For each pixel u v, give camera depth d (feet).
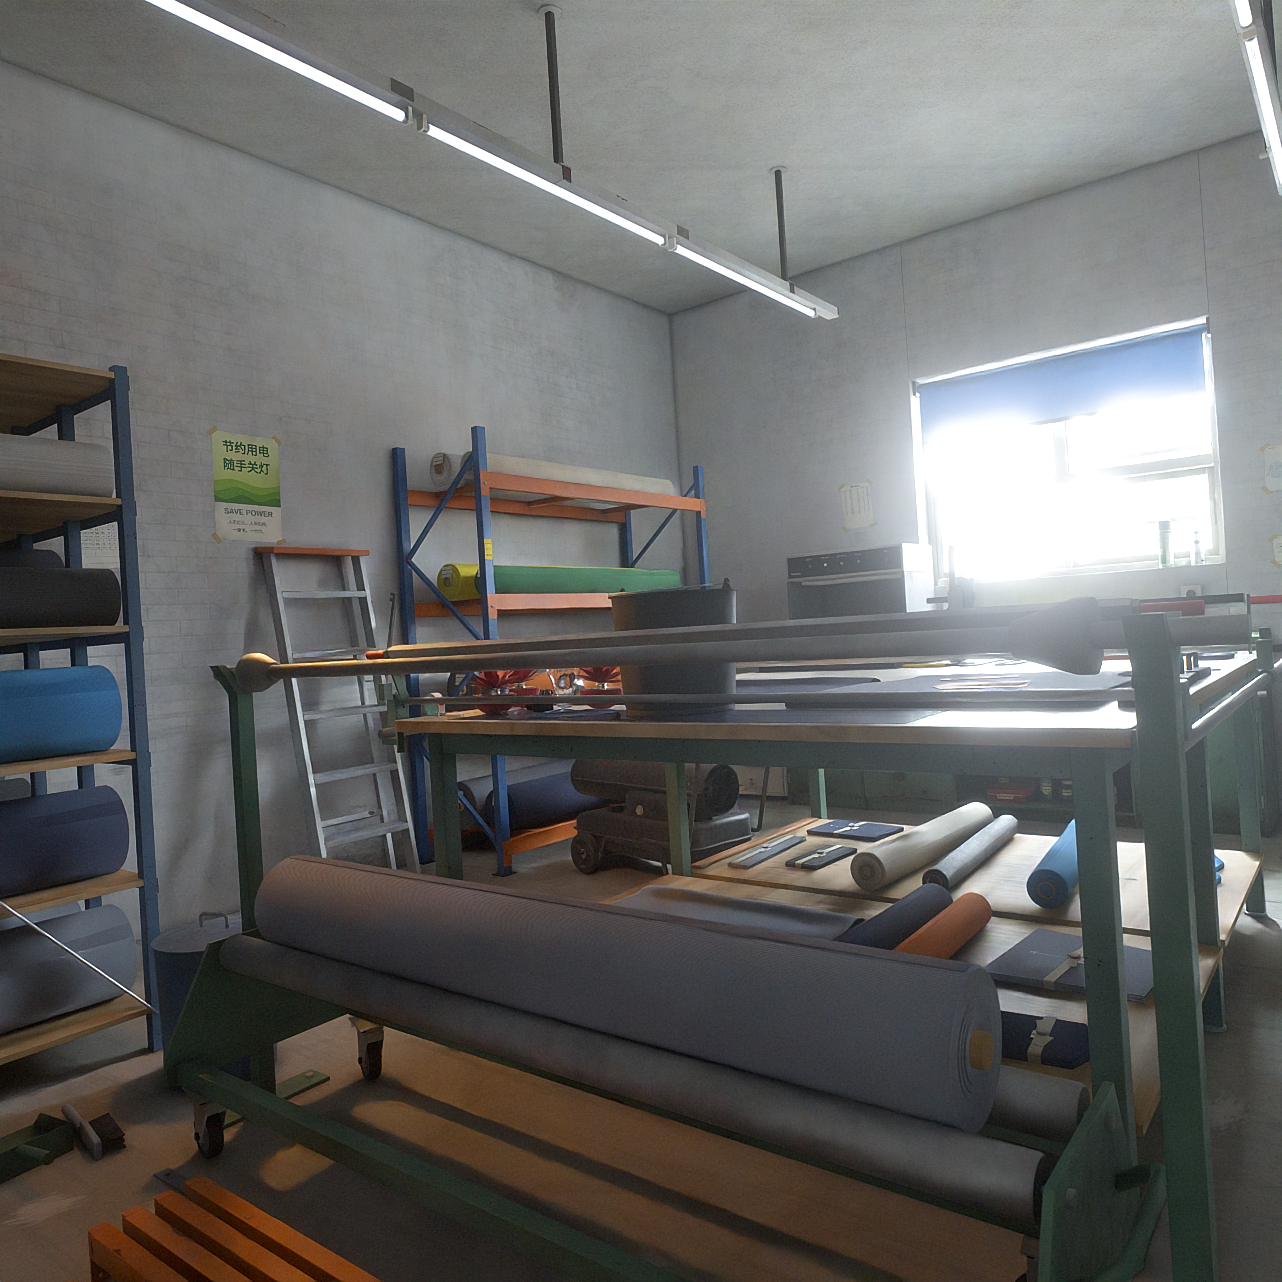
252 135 13.048
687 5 10.900
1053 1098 3.949
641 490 17.650
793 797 18.030
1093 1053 4.927
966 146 14.599
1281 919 9.964
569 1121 6.719
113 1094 7.583
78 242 11.674
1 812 7.916
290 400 13.856
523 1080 7.390
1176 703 3.388
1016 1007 6.528
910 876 9.994
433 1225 5.607
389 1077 7.585
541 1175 6.062
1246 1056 7.046
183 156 12.783
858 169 15.130
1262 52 9.077
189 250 12.779
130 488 8.465
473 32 11.145
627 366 20.218
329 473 14.307
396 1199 5.896
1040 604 4.868
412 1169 5.079
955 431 17.834
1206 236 15.119
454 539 16.173
